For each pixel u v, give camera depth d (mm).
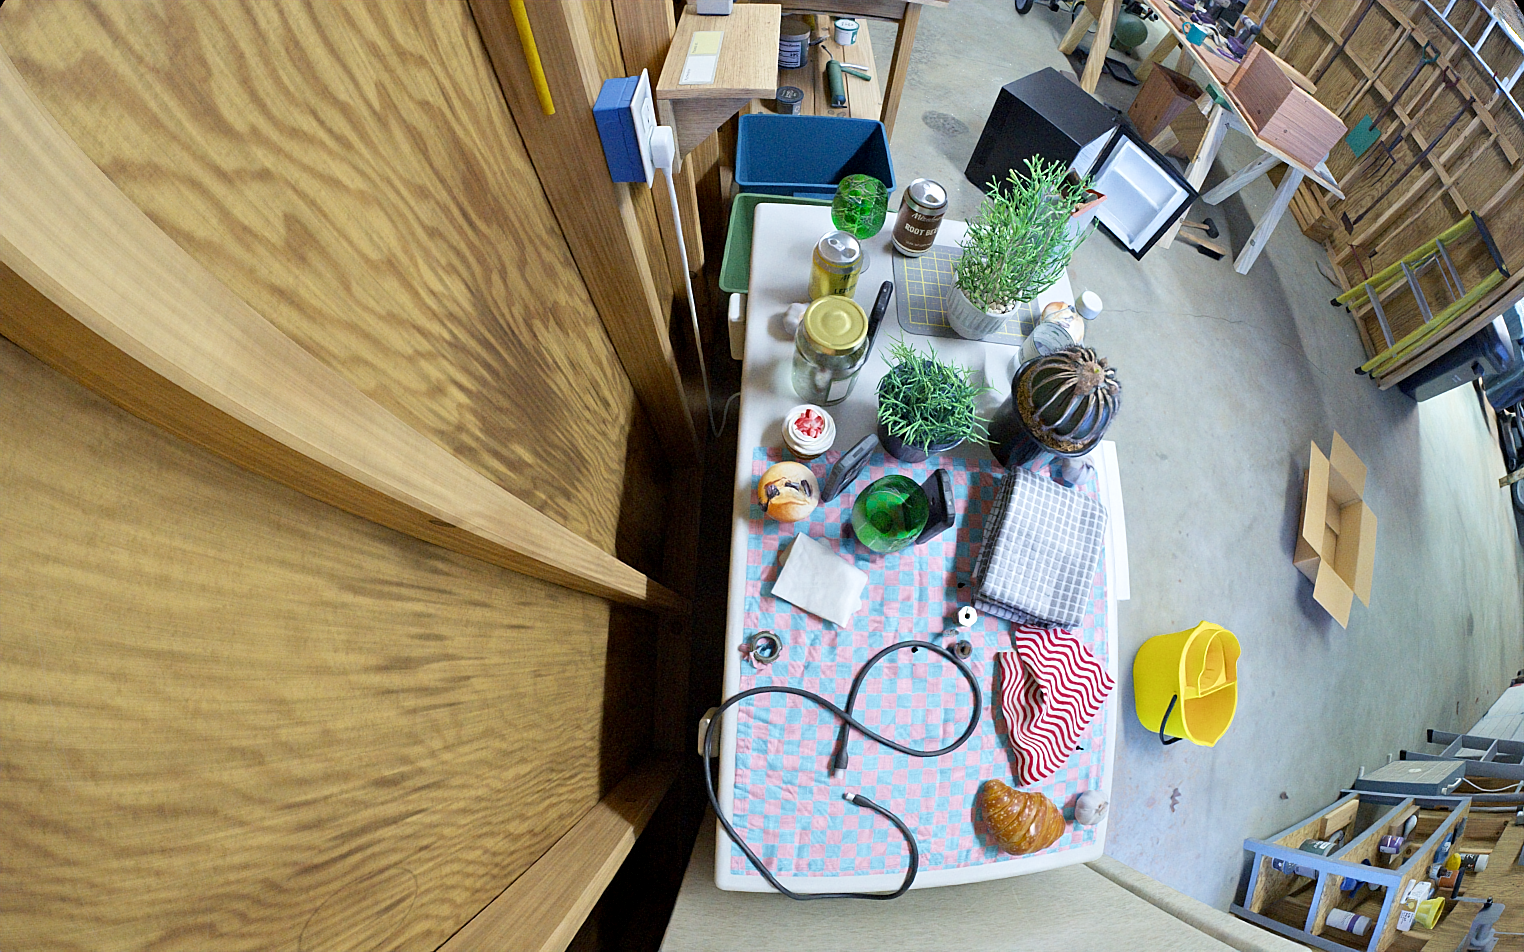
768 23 682
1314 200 1971
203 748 150
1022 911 525
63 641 78
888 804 581
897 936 506
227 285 170
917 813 577
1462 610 1348
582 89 406
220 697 170
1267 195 2096
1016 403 591
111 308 68
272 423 146
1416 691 1265
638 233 656
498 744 500
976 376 734
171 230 125
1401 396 1743
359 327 287
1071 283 1793
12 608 52
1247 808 1240
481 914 391
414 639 366
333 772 251
